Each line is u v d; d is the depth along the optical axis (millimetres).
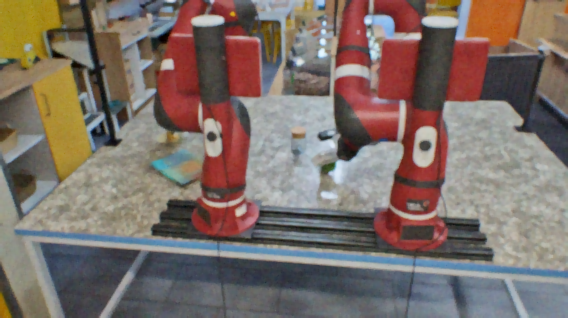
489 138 1913
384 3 1319
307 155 1813
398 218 1238
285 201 1516
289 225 1352
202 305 2286
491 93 3515
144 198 1554
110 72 4294
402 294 2320
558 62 4202
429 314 2198
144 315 2236
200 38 1092
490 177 1625
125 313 2250
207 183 1272
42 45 3869
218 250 1265
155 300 2324
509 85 3490
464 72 1088
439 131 1107
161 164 1746
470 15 5328
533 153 1782
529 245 1282
